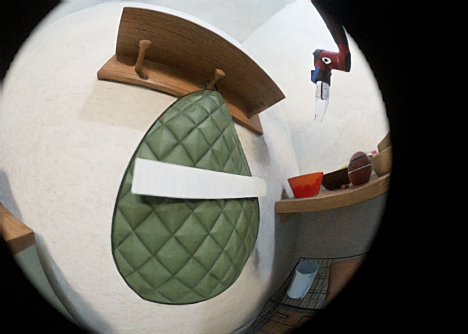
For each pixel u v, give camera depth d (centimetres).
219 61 19.3
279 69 65.6
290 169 43.6
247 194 14.4
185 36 14.1
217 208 12.4
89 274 6.6
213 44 15.4
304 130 51.5
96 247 9.3
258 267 20.7
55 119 9.7
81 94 12.7
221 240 10.9
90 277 6.4
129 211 9.9
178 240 9.8
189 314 9.2
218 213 12.2
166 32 13.0
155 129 13.6
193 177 11.4
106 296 5.7
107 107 14.8
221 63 19.7
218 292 8.0
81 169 11.3
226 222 12.1
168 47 16.5
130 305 6.6
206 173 12.3
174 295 6.7
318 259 17.9
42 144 8.0
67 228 7.9
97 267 8.0
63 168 9.8
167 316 7.6
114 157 14.0
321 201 15.3
